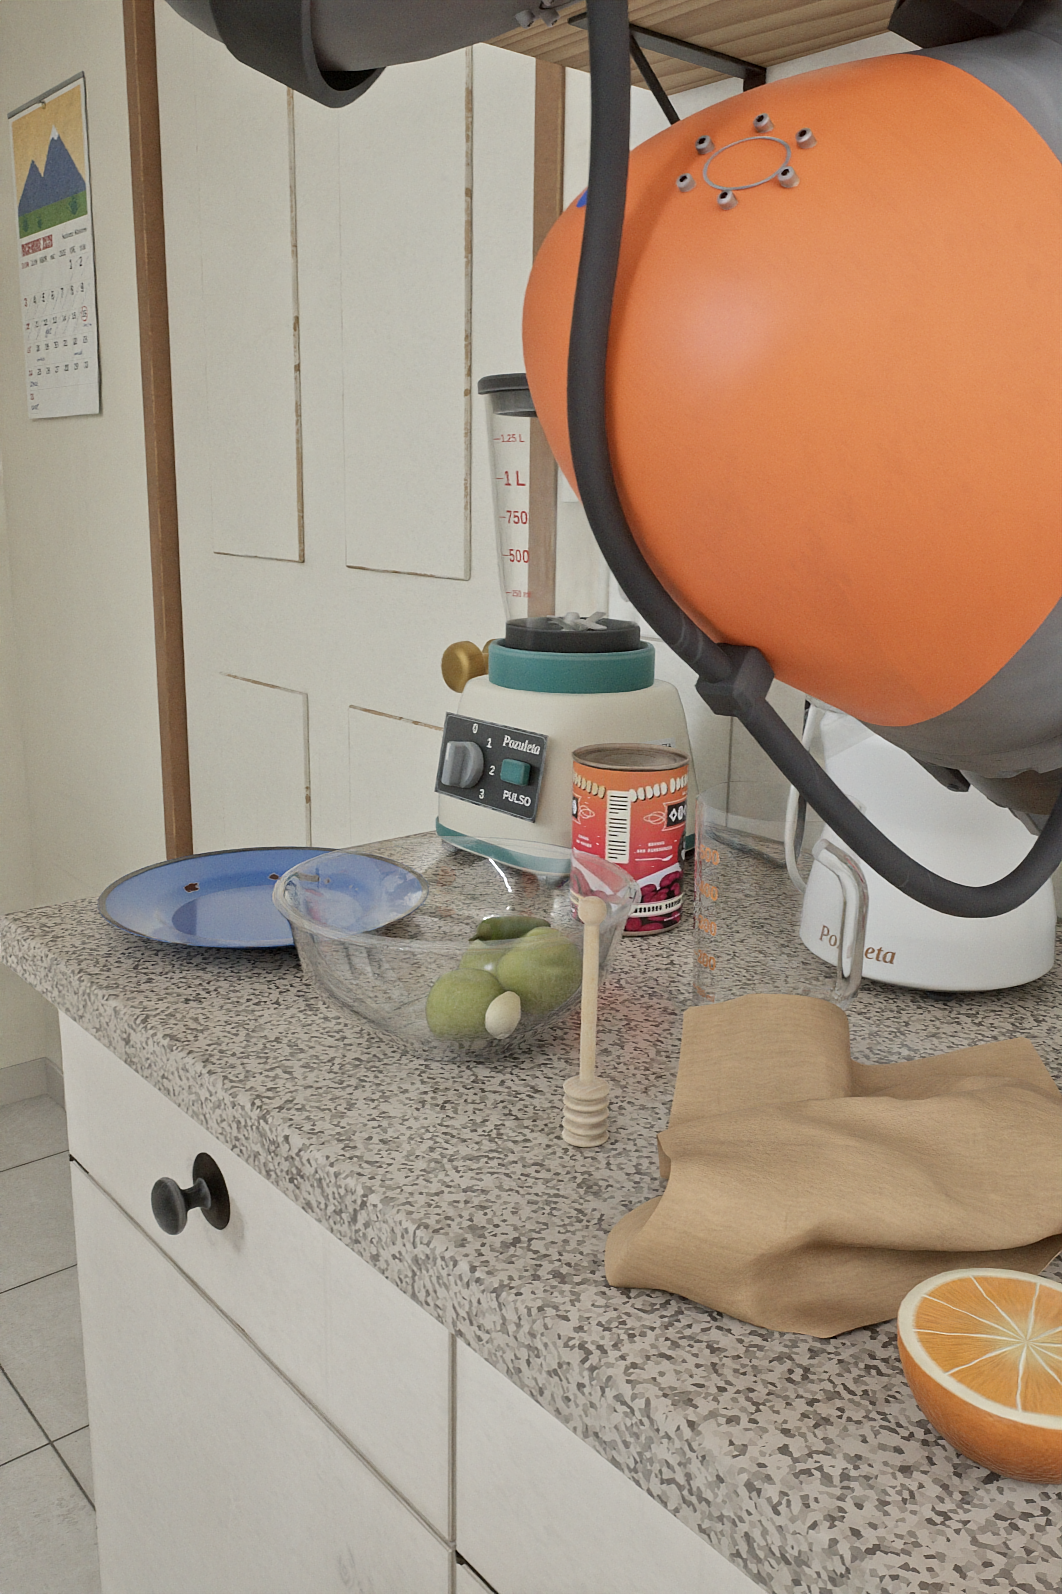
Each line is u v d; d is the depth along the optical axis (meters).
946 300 0.226
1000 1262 0.480
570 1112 0.562
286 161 1.481
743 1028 0.587
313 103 1.436
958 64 0.252
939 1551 0.351
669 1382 0.416
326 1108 0.593
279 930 0.814
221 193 1.601
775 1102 0.564
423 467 1.361
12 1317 1.865
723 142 0.246
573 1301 0.456
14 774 2.393
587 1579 0.503
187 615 1.847
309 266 1.486
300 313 1.514
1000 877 0.708
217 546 1.735
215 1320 0.750
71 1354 1.788
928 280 0.225
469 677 1.268
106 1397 0.921
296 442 1.548
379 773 1.507
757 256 0.230
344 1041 0.664
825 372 0.226
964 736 0.333
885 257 0.226
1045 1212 0.463
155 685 1.914
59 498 2.098
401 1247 0.508
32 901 2.459
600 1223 0.504
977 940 0.706
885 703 0.304
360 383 1.428
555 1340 0.439
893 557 0.245
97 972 0.751
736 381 0.229
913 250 0.226
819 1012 0.585
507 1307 0.458
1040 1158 0.476
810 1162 0.450
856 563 0.246
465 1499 0.565
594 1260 0.480
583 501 0.248
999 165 0.232
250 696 1.722
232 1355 0.738
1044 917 0.727
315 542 1.558
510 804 0.920
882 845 0.278
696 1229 0.426
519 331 1.229
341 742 1.575
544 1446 0.513
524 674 0.925
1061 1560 0.349
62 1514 1.513
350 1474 0.646
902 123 0.239
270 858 0.929
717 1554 0.443
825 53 0.910
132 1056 0.699
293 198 1.486
